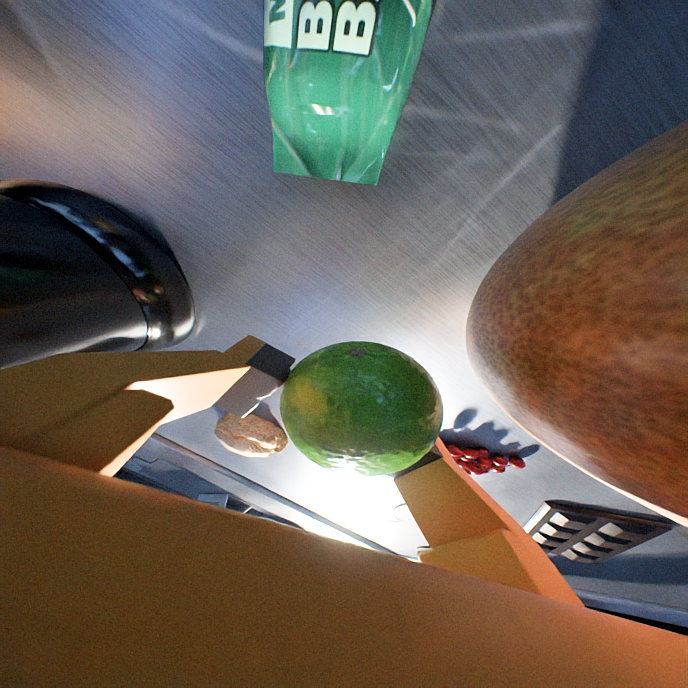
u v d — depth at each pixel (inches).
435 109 2.23
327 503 12.37
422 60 2.06
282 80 1.98
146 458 16.04
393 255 3.21
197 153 3.04
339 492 10.62
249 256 3.83
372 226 3.04
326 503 12.42
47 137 3.44
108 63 2.67
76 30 2.56
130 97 2.83
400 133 2.40
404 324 3.89
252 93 2.51
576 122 2.06
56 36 2.64
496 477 6.22
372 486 9.04
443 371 4.32
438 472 2.22
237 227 3.56
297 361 5.28
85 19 2.48
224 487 15.34
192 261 4.22
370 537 14.89
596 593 9.99
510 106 2.10
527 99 2.05
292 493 12.96
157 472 18.71
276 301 4.30
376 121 2.10
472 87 2.09
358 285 3.65
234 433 7.53
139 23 2.39
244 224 3.50
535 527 7.21
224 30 2.26
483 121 2.20
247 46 2.29
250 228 3.51
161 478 20.24
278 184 3.02
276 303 4.33
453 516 2.01
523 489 6.25
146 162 3.29
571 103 2.00
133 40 2.49
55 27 2.59
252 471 12.22
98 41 2.57
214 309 4.89
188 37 2.36
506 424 4.79
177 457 13.31
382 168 2.63
